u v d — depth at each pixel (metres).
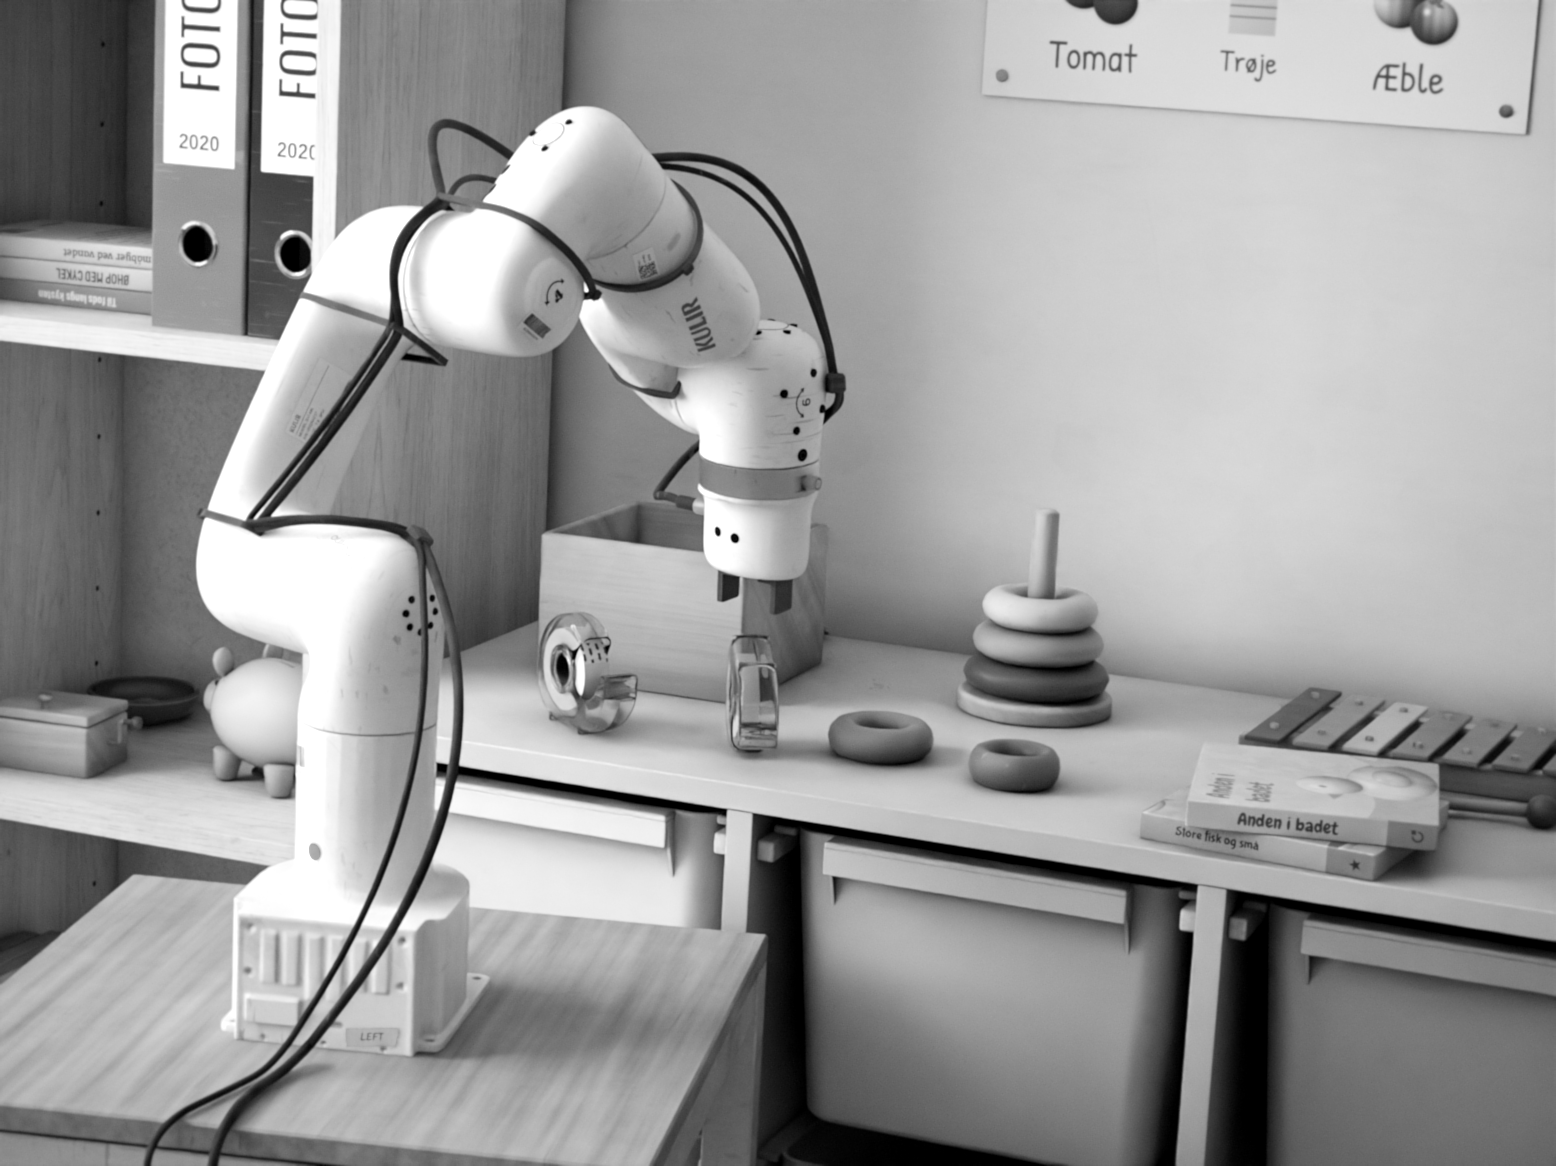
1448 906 1.950
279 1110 1.769
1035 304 2.466
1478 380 2.351
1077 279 2.451
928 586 2.536
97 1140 1.761
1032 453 2.487
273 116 2.316
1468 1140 2.004
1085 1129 2.101
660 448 2.602
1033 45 2.431
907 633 2.549
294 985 1.861
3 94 2.546
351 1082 1.816
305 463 1.909
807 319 2.537
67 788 2.496
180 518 2.753
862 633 2.563
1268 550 2.430
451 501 2.470
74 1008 1.910
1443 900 1.950
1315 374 2.395
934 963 2.115
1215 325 2.417
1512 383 2.342
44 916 2.738
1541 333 2.329
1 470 2.604
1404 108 2.336
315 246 2.267
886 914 2.120
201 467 2.737
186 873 2.810
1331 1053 2.025
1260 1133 2.182
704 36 2.531
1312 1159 2.046
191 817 2.437
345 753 1.871
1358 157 2.357
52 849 2.737
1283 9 2.357
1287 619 2.433
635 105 2.562
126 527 2.775
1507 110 2.308
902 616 2.548
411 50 2.328
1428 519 2.381
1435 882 1.974
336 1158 1.737
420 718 1.795
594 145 1.925
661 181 1.965
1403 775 2.084
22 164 2.580
